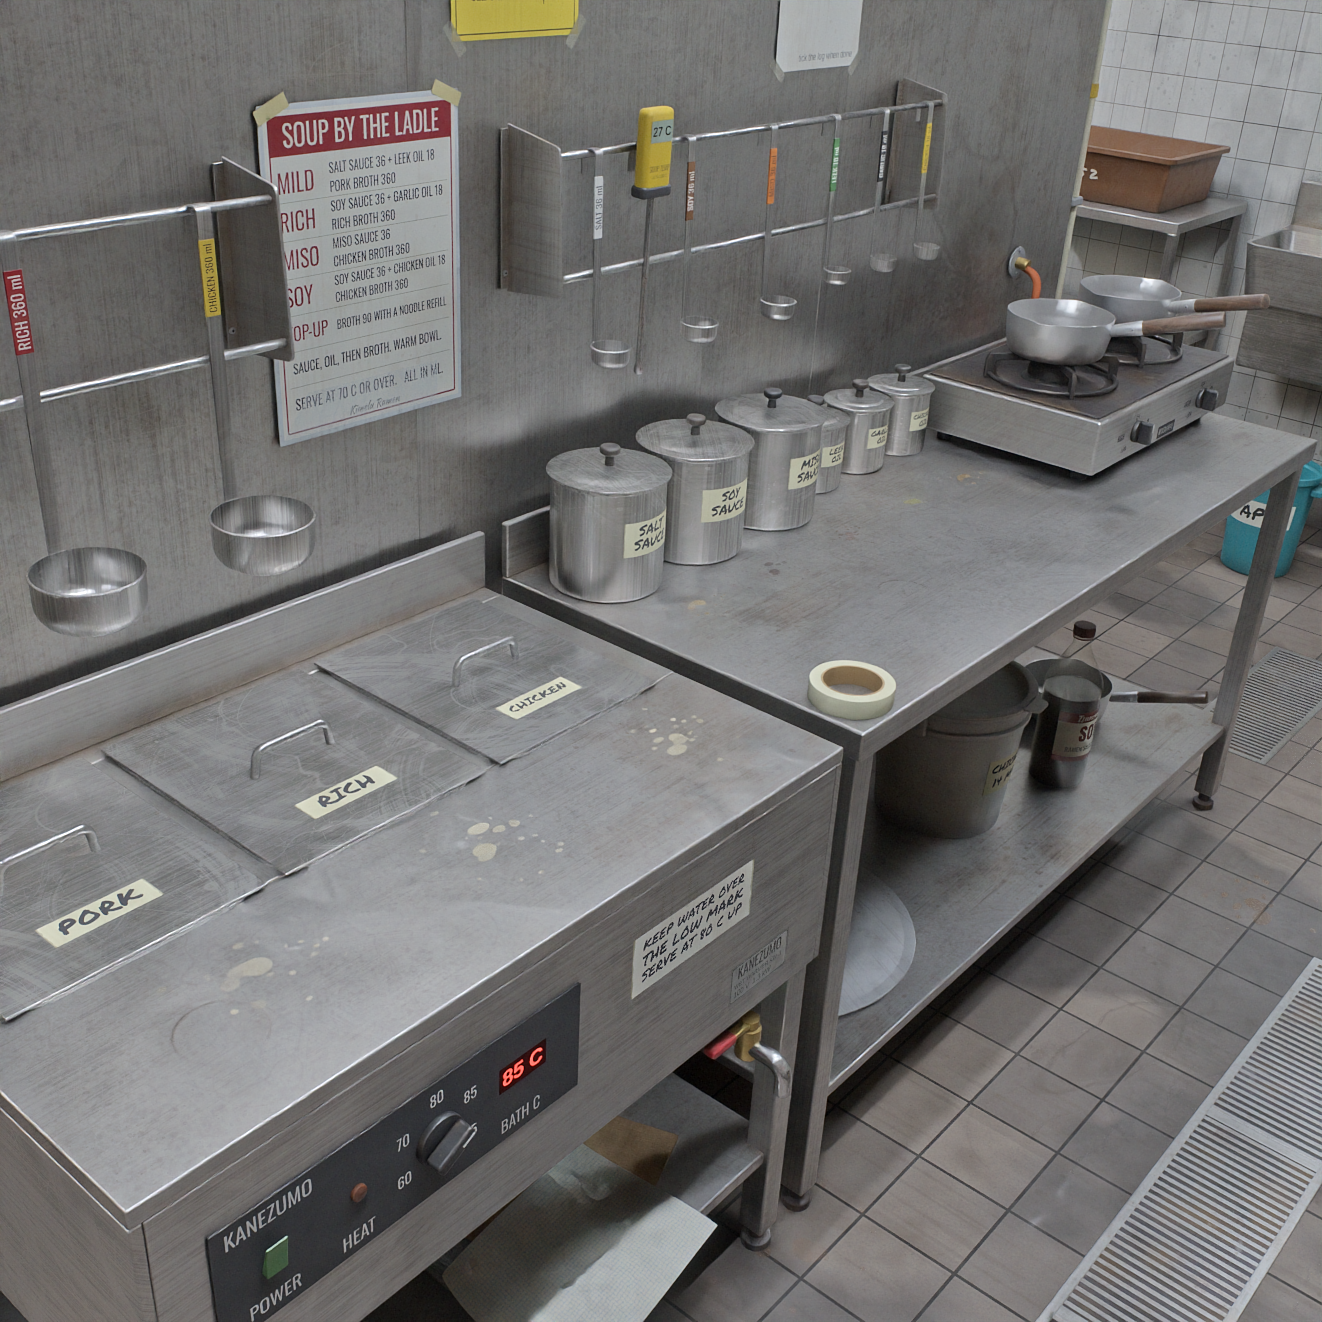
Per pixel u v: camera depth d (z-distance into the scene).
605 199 2.024
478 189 1.847
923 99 2.442
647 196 1.912
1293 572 4.259
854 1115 2.321
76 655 1.635
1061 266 3.148
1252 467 2.634
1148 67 4.449
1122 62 4.493
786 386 2.507
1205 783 3.114
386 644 1.879
